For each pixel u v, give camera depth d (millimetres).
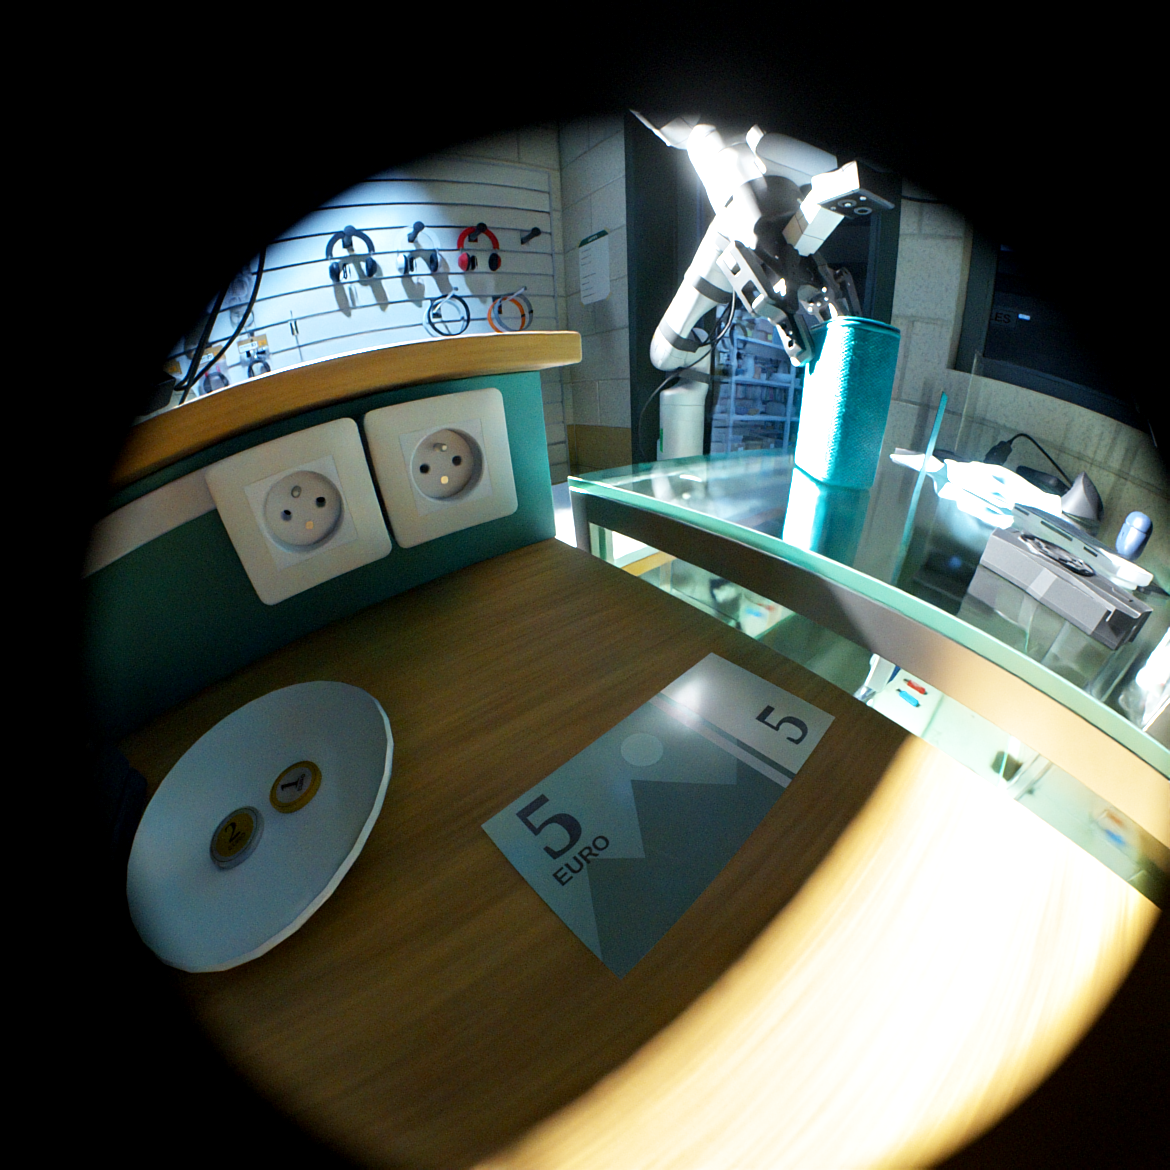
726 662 172
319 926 83
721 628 194
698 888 98
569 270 1202
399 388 166
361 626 205
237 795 109
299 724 136
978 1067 52
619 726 144
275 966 71
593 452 1719
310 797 111
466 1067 62
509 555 270
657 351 599
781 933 88
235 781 113
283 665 178
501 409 177
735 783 124
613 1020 73
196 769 107
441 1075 60
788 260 194
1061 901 78
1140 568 150
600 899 96
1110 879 77
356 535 163
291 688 138
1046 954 68
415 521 180
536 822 114
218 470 103
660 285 1097
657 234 952
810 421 251
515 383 208
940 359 597
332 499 156
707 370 625
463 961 82
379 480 158
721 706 151
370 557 173
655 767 130
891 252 512
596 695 158
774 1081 61
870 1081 57
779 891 97
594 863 104
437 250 856
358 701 135
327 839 101
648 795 122
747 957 84
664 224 936
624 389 1378
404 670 172
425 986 76
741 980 80
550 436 1661
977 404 591
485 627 198
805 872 101
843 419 214
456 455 188
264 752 126
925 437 726
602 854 107
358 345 943
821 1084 58
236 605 161
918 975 74
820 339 207
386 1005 70
